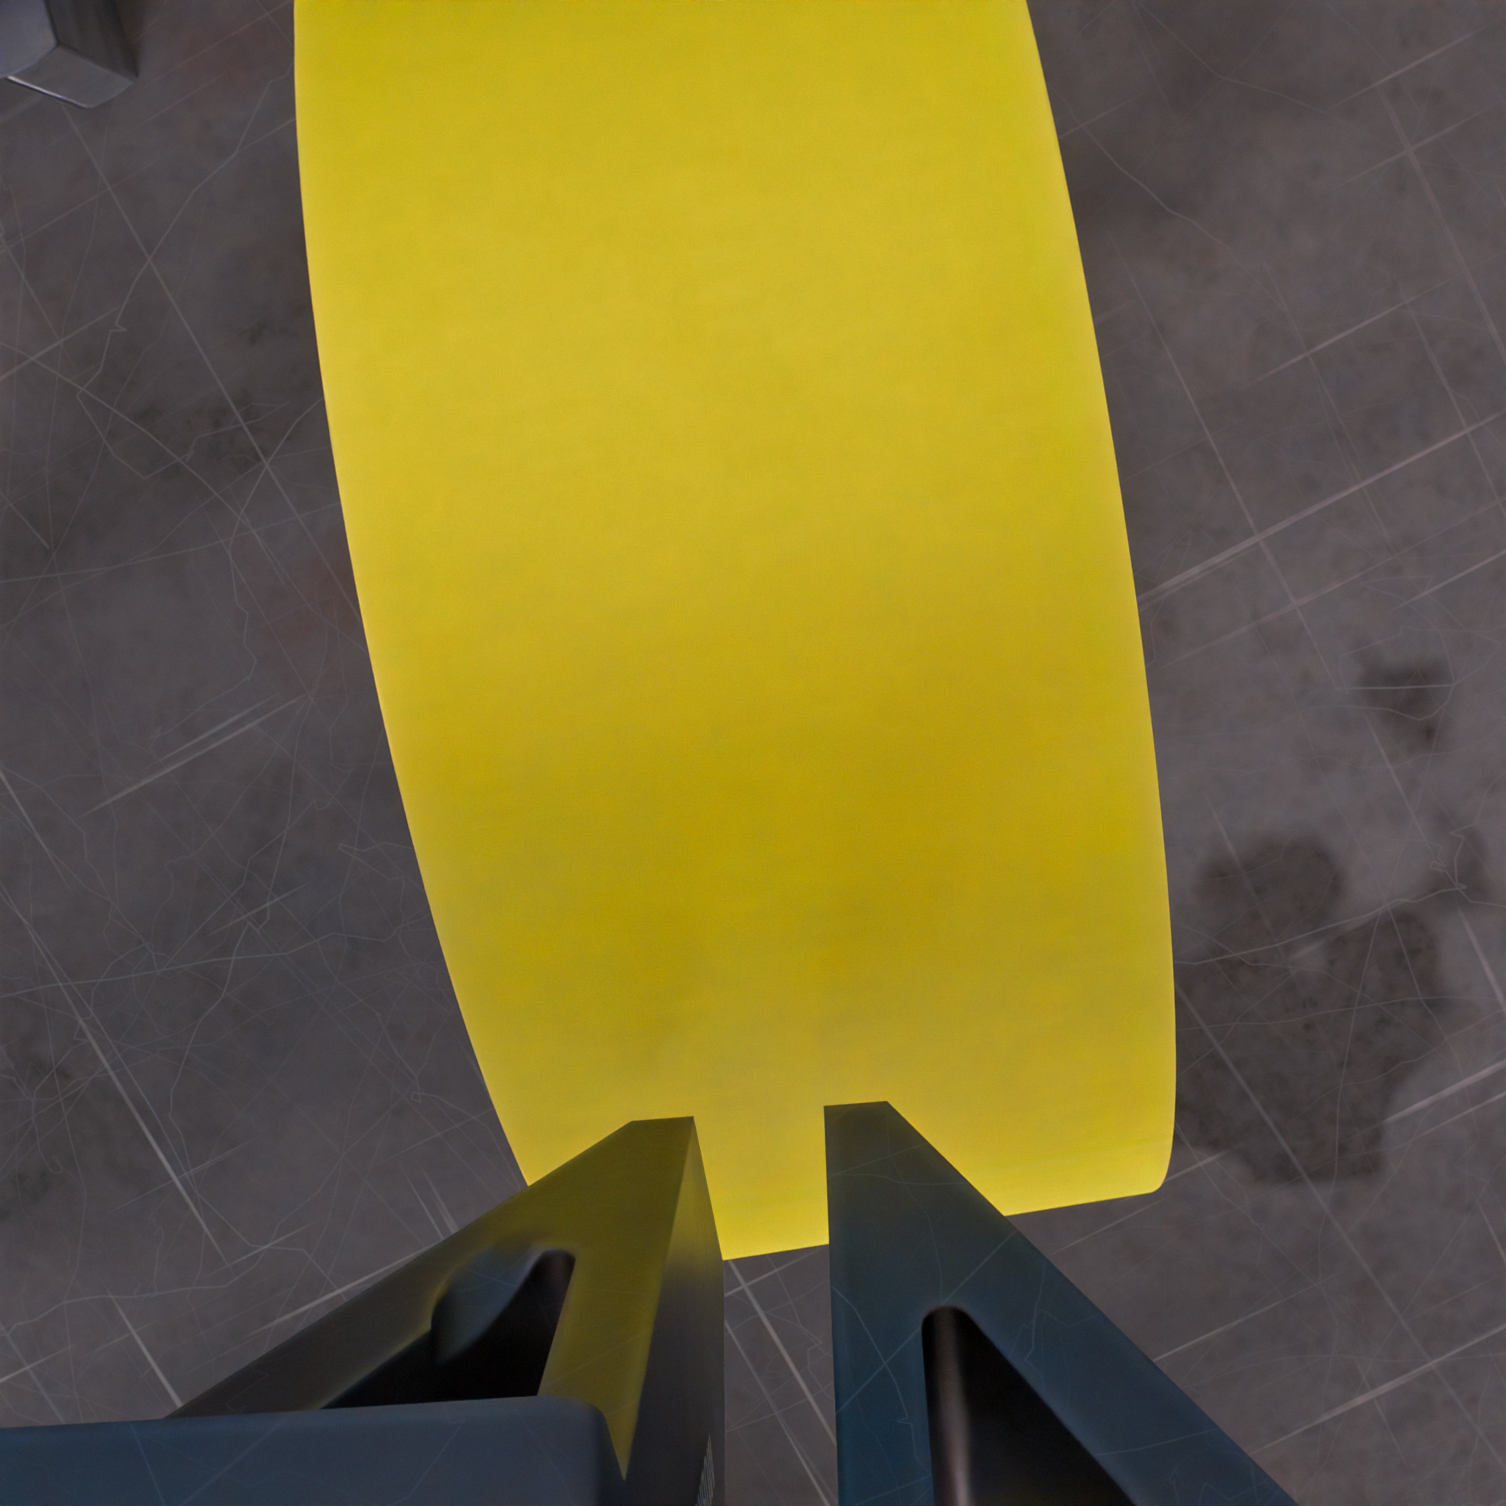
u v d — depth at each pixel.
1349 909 0.265
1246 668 0.260
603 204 0.130
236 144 0.251
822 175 0.129
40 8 0.222
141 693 0.264
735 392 0.128
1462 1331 0.275
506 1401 0.086
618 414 0.129
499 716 0.131
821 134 0.130
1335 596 0.258
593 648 0.130
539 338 0.129
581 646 0.130
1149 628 0.259
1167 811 0.263
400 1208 0.275
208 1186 0.276
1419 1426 0.278
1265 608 0.258
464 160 0.132
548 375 0.129
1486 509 0.255
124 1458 0.086
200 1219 0.276
